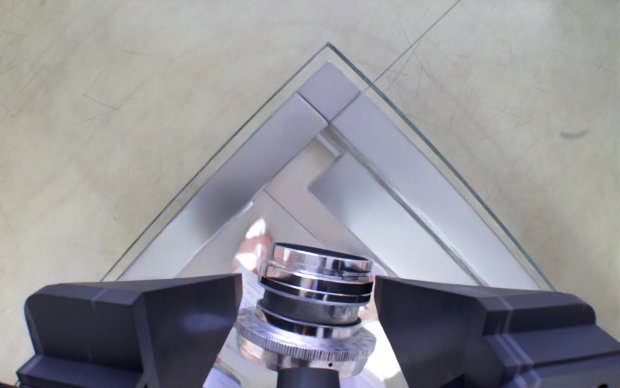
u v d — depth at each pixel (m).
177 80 1.051
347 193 0.201
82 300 0.068
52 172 1.092
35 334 0.071
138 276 0.184
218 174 0.176
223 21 1.025
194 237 0.181
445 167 1.085
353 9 1.018
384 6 1.016
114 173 1.092
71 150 1.082
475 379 0.067
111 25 1.024
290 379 0.050
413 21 1.022
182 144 1.079
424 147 1.077
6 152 1.082
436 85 1.049
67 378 0.066
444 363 0.083
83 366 0.071
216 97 1.058
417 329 0.100
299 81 1.051
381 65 1.043
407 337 0.106
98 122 1.069
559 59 1.030
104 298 0.070
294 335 0.125
